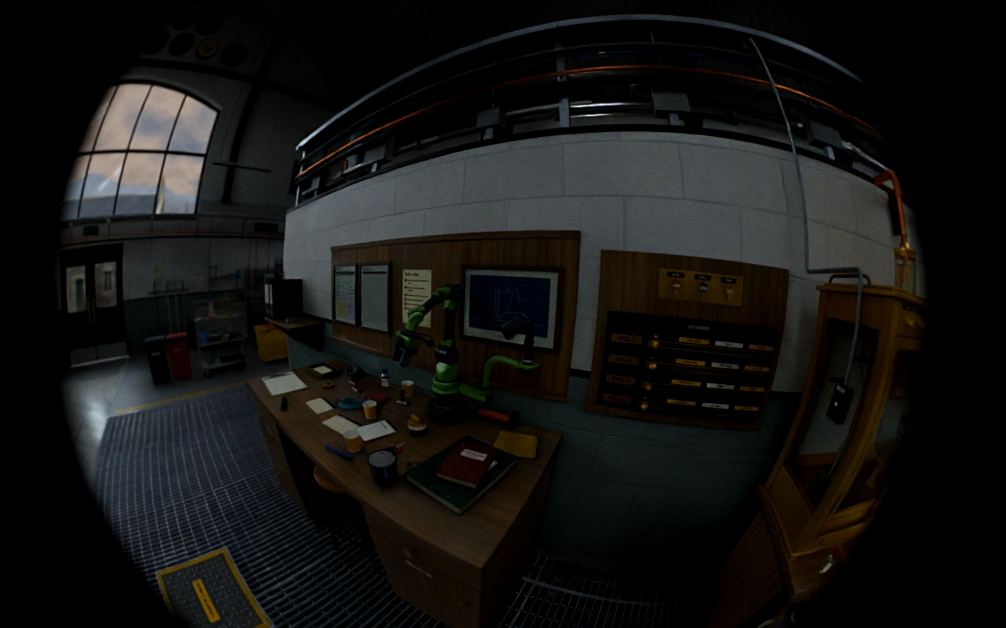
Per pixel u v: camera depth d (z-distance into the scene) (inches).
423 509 23.60
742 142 23.18
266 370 130.47
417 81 52.17
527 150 39.31
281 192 205.35
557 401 39.97
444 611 23.23
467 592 19.75
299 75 176.20
